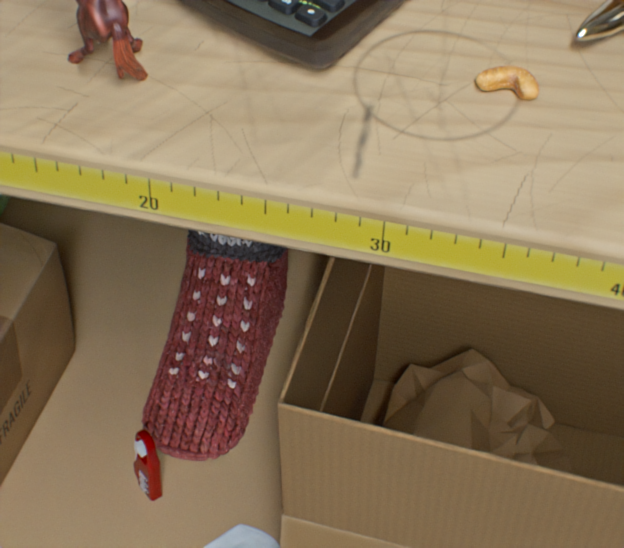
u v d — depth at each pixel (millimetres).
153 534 1315
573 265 603
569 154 630
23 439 1364
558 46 678
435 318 1349
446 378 1261
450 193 612
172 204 630
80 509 1330
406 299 1342
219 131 632
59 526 1318
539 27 687
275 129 634
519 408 1257
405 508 993
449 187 614
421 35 680
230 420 1360
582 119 645
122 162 621
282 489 1023
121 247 1546
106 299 1497
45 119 634
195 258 1419
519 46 677
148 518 1326
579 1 701
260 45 658
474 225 602
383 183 614
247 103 645
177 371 1376
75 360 1444
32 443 1377
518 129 639
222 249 1402
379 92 653
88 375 1432
